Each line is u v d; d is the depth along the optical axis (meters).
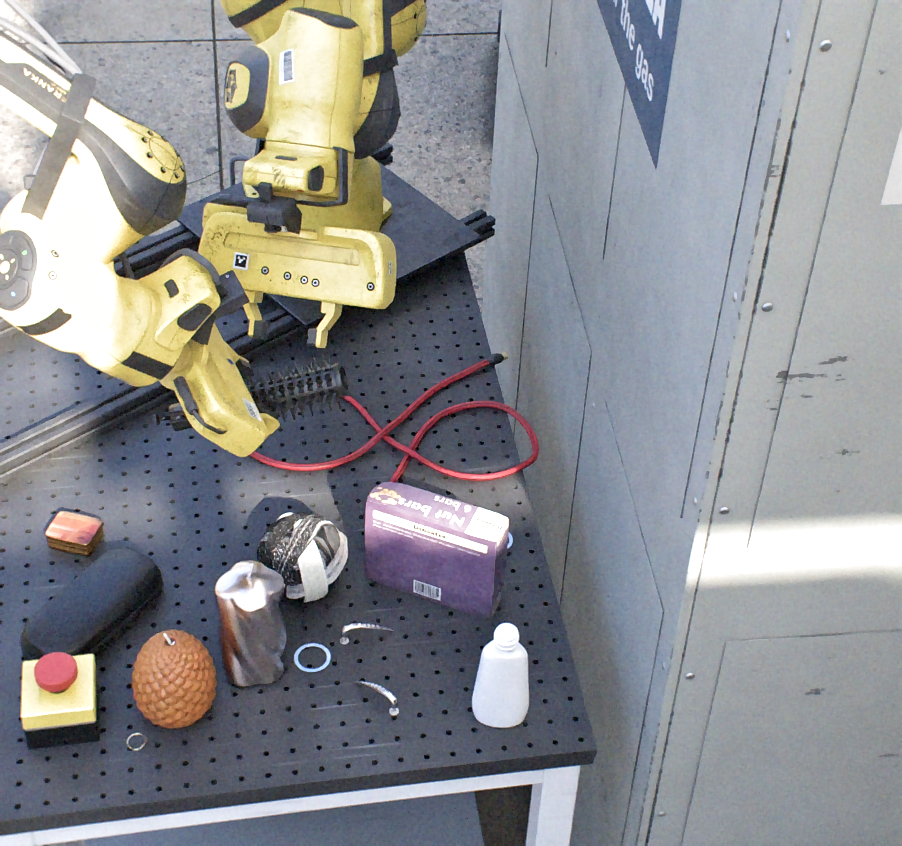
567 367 2.058
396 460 2.003
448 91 3.935
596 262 1.861
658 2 1.525
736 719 1.700
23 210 1.521
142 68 3.946
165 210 1.522
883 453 1.461
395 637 1.809
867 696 1.700
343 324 2.180
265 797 1.680
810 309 1.337
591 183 1.858
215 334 1.690
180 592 1.843
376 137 1.766
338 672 1.772
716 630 1.602
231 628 1.689
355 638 1.806
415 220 2.287
